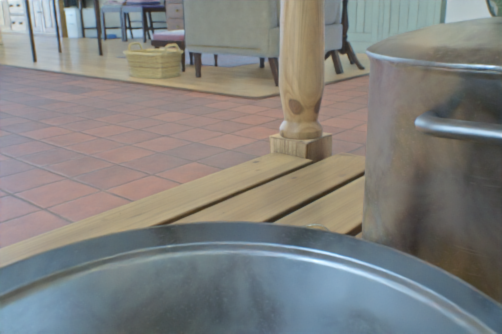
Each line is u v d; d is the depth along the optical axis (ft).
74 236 1.739
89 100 8.501
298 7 2.442
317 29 2.489
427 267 0.756
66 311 0.826
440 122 0.939
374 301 0.821
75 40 24.077
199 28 10.387
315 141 2.628
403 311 0.784
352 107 7.656
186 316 0.918
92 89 9.636
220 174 2.360
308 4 2.437
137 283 0.887
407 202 1.176
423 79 1.078
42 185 4.456
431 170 1.104
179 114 7.312
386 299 0.806
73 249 0.836
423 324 0.755
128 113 7.424
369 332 0.829
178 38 11.828
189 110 7.584
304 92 2.553
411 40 1.174
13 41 23.908
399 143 1.171
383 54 1.175
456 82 1.020
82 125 6.705
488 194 1.033
